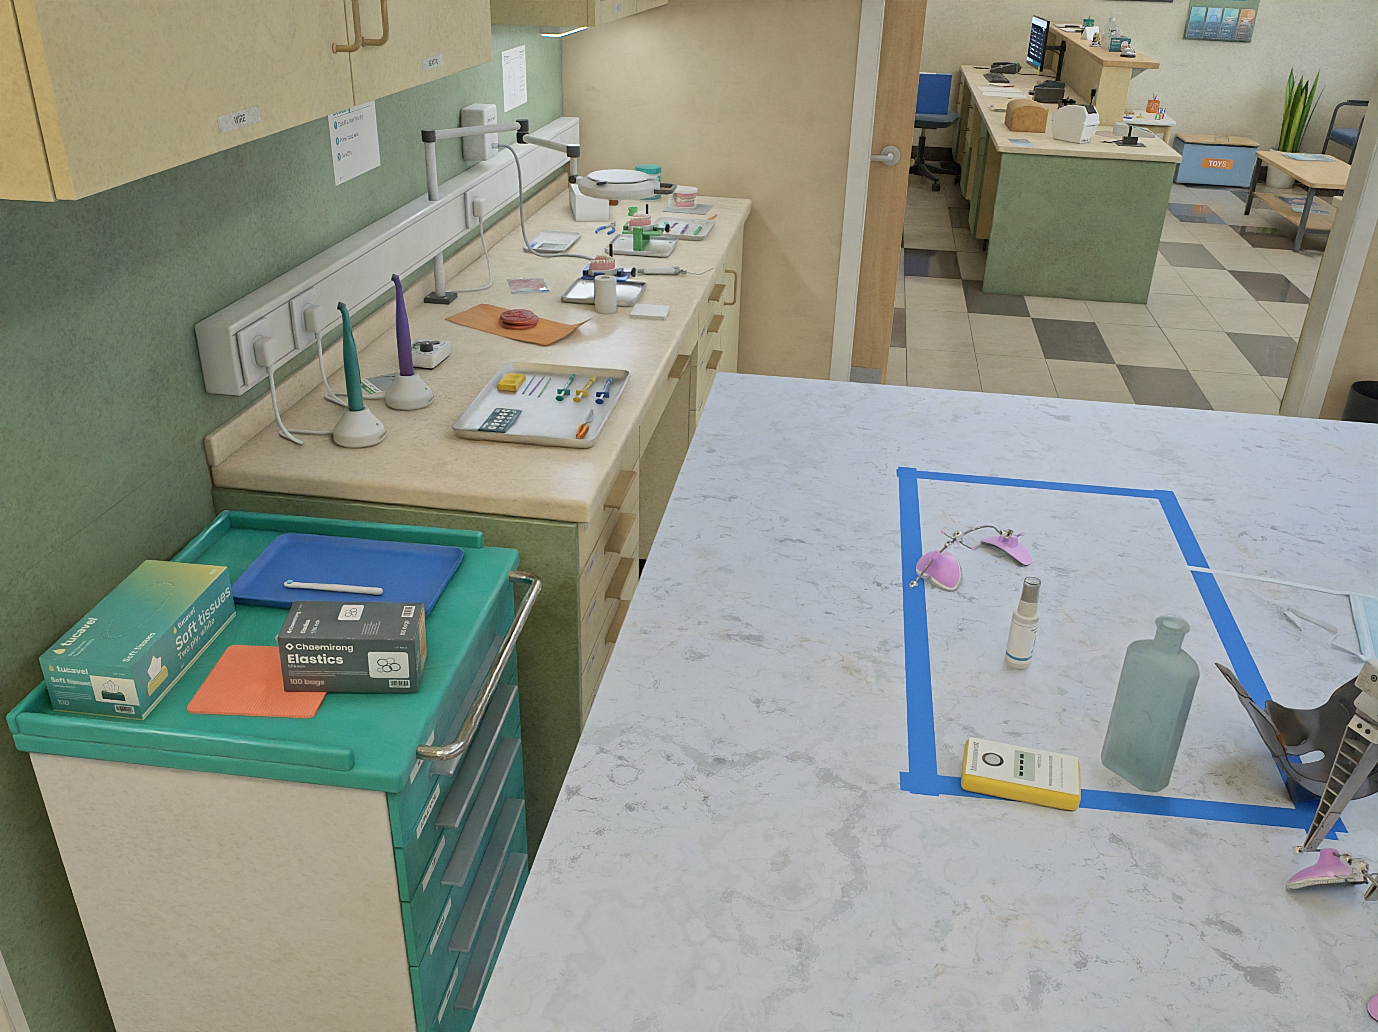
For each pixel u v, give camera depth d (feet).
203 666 4.642
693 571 4.958
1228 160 28.200
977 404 6.781
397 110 7.743
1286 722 3.942
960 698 4.190
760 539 5.230
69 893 5.065
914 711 4.113
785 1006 2.976
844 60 11.171
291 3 4.102
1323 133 28.708
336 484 5.814
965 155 25.287
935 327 17.783
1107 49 21.771
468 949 4.999
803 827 3.571
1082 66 24.507
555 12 8.423
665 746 3.905
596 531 6.186
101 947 4.791
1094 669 4.376
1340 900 3.347
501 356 7.463
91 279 4.824
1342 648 4.487
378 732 4.300
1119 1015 2.974
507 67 9.922
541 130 10.940
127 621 4.476
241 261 5.986
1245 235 23.902
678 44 11.347
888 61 12.104
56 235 4.585
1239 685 3.729
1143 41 28.425
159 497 5.467
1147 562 5.131
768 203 11.920
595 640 6.441
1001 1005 2.994
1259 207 26.462
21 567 4.573
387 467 5.931
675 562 5.023
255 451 6.065
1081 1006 2.996
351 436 6.094
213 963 4.745
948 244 22.472
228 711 4.367
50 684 4.297
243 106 3.860
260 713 4.362
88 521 4.961
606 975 3.050
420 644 4.564
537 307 8.416
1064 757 3.787
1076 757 3.789
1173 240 23.314
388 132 7.636
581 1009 2.952
